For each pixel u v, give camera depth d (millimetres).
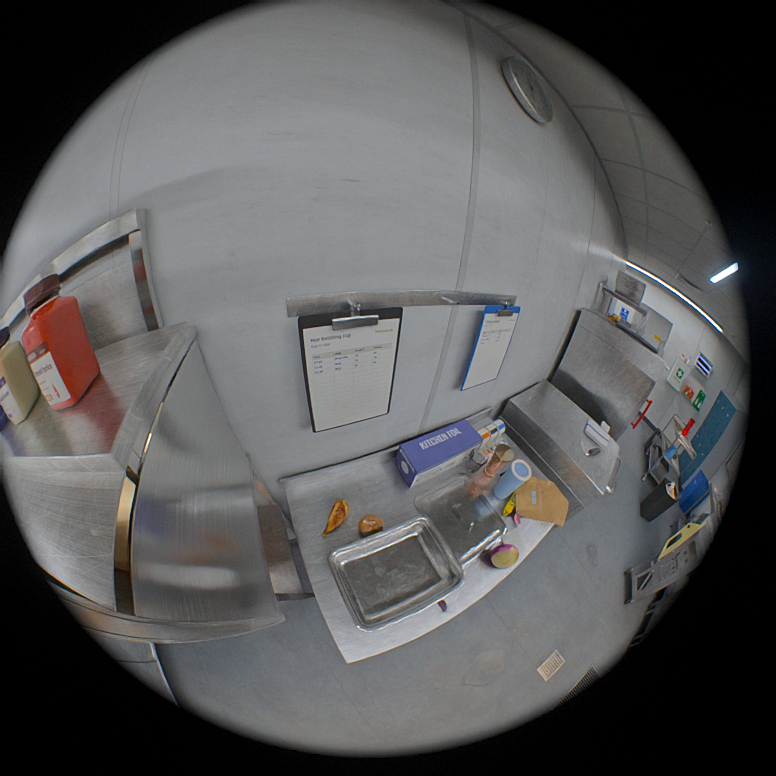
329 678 350
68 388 84
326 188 306
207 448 296
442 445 752
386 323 471
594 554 736
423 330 583
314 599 842
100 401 116
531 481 707
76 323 98
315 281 403
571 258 722
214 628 75
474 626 628
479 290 586
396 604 385
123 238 171
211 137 158
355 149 273
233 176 227
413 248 440
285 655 453
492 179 386
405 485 740
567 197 495
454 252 482
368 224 376
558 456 744
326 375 481
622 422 752
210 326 356
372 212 363
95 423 94
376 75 160
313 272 391
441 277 511
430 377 706
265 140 208
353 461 755
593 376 976
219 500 272
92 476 69
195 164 178
